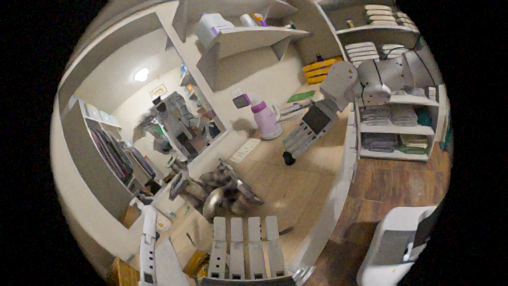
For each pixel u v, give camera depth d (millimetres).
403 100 414
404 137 584
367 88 180
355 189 879
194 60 508
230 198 354
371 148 948
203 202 362
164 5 282
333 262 497
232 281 55
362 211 679
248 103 473
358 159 1090
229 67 640
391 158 763
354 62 619
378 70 148
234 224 121
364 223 588
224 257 90
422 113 307
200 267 171
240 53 679
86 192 156
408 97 378
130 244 275
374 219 544
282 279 56
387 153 787
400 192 486
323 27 756
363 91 189
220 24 374
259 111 536
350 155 662
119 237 240
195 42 490
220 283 52
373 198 683
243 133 727
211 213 293
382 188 673
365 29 362
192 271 159
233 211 296
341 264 442
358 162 1064
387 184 653
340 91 221
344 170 519
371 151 954
